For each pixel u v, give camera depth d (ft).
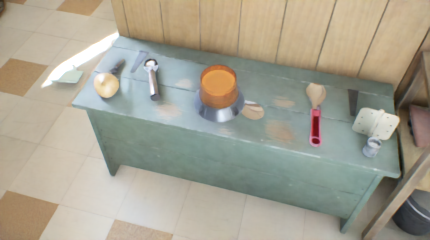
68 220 4.436
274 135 3.455
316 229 4.403
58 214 4.484
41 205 4.559
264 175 3.928
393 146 3.392
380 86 3.908
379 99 3.782
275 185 4.016
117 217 4.467
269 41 3.946
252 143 3.408
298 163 3.615
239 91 3.644
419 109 3.804
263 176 3.947
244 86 3.884
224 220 4.456
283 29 3.791
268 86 3.888
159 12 4.039
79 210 4.522
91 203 4.585
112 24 7.032
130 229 4.370
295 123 3.556
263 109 3.670
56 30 6.880
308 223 4.451
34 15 7.184
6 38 6.706
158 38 4.318
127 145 4.198
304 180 3.802
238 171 4.004
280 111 3.656
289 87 3.882
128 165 4.541
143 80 3.922
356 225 4.445
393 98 4.086
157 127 3.785
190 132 3.533
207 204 4.590
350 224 4.185
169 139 3.892
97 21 7.086
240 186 4.225
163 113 3.615
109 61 4.111
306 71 4.049
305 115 3.626
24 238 4.280
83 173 4.865
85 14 7.231
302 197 4.051
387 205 3.711
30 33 6.810
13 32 6.824
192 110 3.648
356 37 3.650
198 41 4.194
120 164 4.950
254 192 4.241
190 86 3.871
